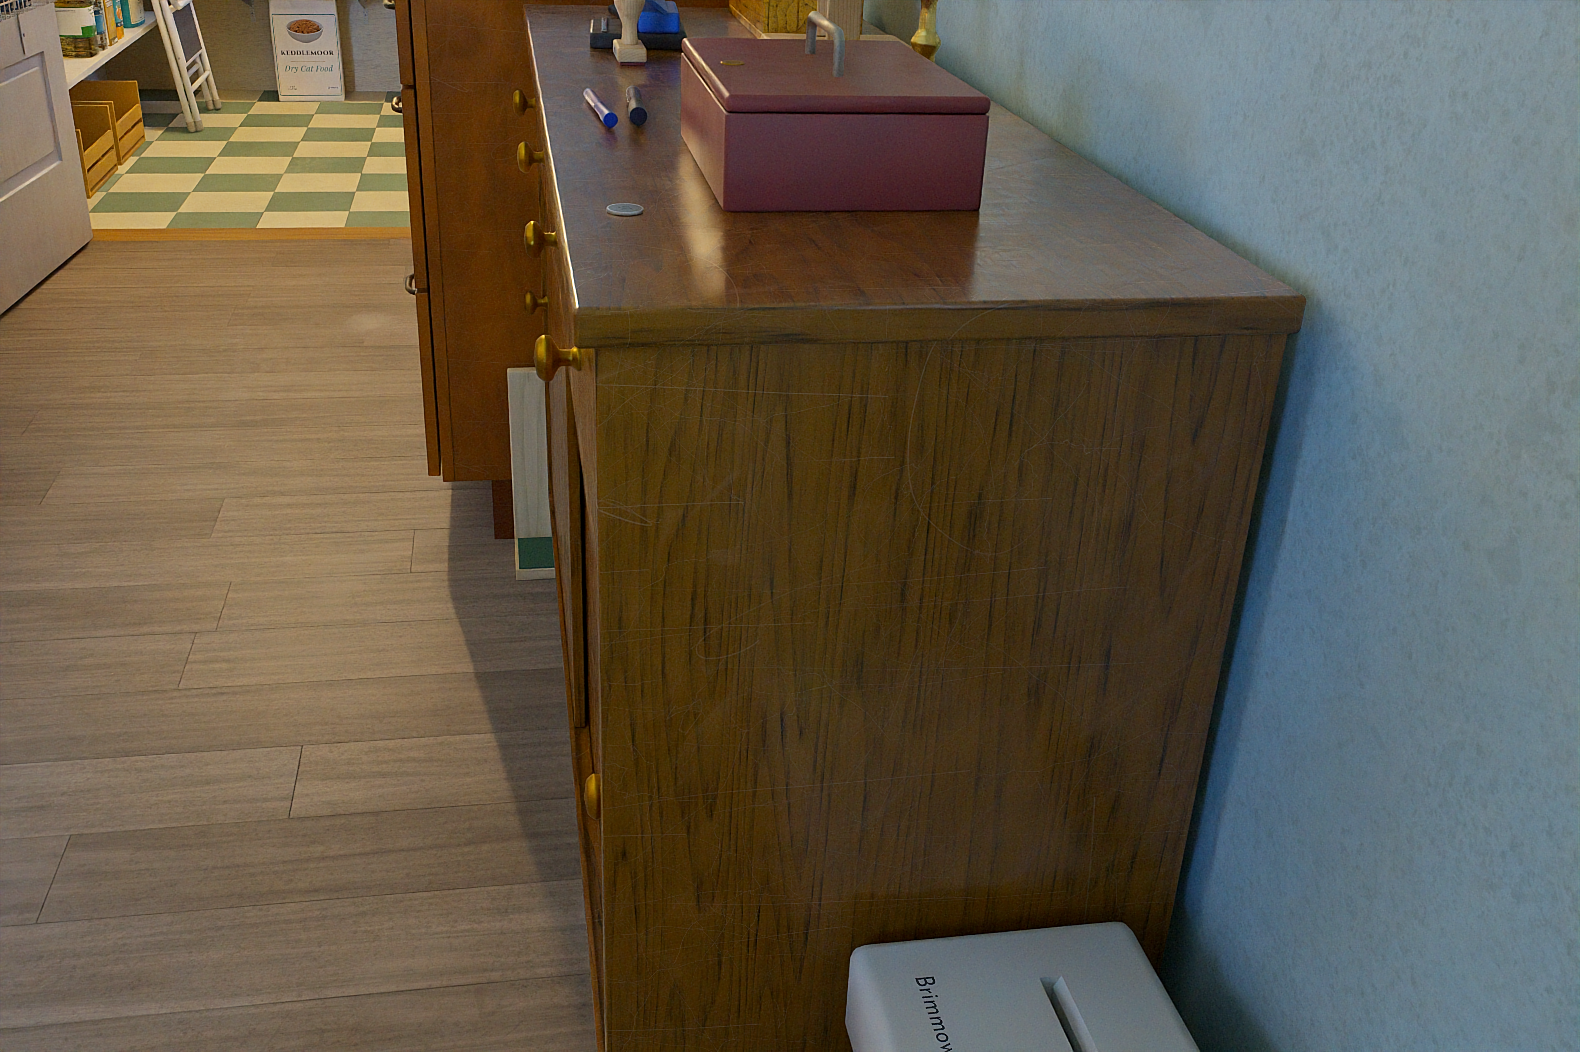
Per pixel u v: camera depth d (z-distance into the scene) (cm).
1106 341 87.6
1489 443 75.7
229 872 164.2
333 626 212.6
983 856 103.6
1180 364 89.1
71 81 399.5
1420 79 80.0
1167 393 89.8
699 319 81.3
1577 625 69.9
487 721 192.6
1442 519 79.8
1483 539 76.5
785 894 102.0
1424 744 82.2
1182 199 108.7
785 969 105.0
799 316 82.2
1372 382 85.7
